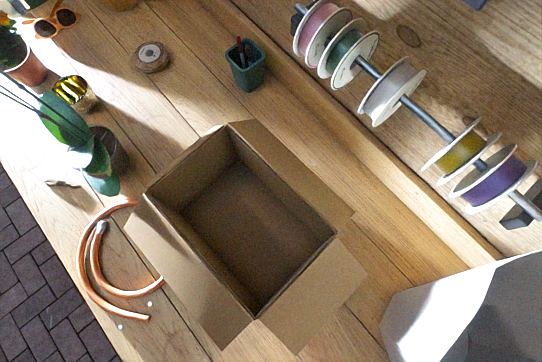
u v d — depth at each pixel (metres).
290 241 0.678
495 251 0.573
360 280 0.518
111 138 0.666
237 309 0.471
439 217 0.624
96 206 0.712
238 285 0.584
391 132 0.600
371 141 0.647
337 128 0.724
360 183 0.723
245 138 0.560
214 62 0.837
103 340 1.435
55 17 0.844
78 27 0.880
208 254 0.567
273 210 0.700
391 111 0.433
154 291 0.652
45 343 1.433
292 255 0.668
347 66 0.417
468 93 0.406
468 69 0.383
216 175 0.706
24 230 1.604
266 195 0.712
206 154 0.596
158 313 0.638
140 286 0.655
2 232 1.601
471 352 0.601
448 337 0.293
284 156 0.591
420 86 0.464
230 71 0.827
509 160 0.341
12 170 0.743
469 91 0.402
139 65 0.803
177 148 0.756
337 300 0.506
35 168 0.744
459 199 0.568
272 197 0.710
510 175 0.335
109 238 0.688
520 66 0.332
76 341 1.435
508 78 0.351
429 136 0.521
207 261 0.499
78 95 0.791
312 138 0.761
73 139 0.627
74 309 1.480
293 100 0.796
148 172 0.737
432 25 0.383
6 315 1.473
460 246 0.633
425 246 0.675
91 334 1.444
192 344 0.619
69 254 0.678
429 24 0.385
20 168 0.744
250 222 0.692
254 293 0.644
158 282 0.643
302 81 0.709
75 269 0.668
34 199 0.719
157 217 0.520
